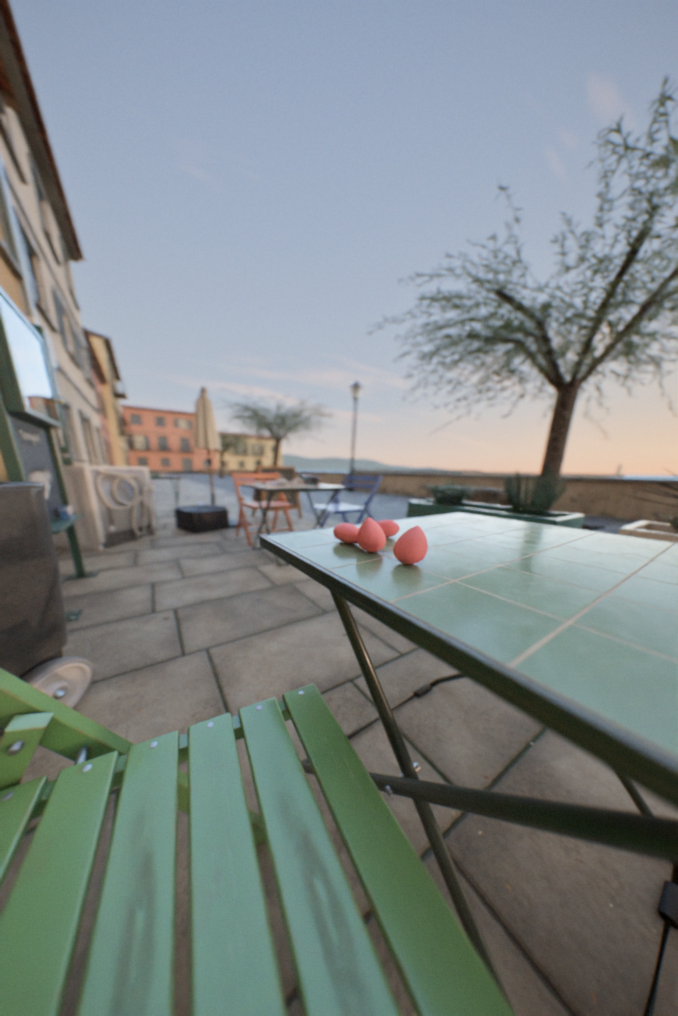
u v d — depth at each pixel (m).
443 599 0.254
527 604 0.246
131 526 2.497
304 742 0.319
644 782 0.117
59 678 0.734
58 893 0.203
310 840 0.234
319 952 0.180
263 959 0.177
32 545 0.626
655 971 0.372
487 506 1.661
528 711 0.152
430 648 0.203
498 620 0.219
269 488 1.692
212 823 0.245
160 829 0.240
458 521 0.659
